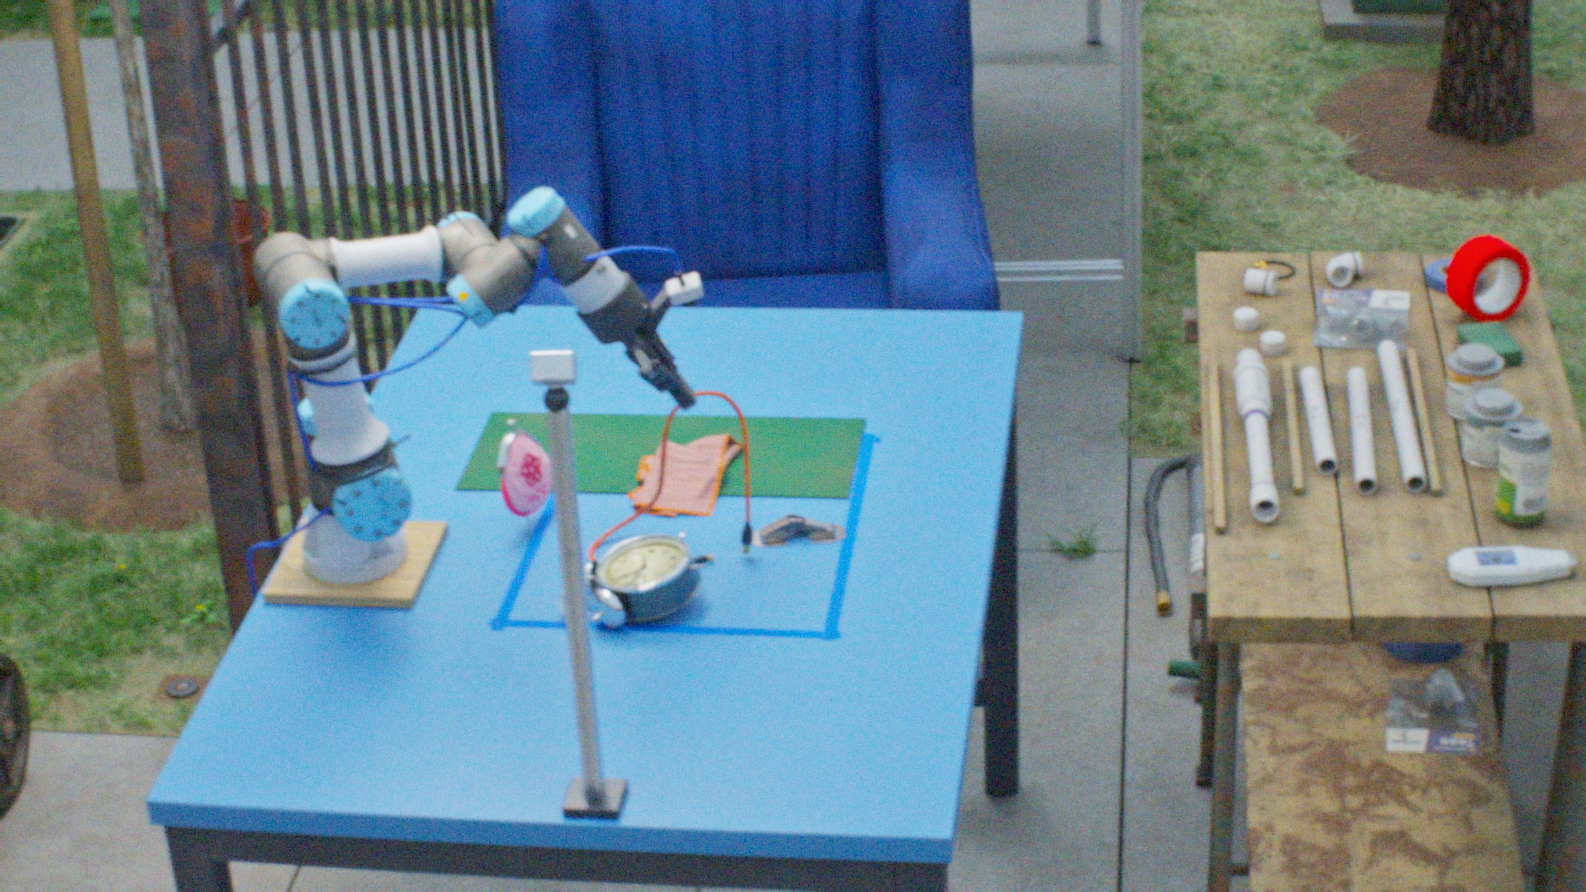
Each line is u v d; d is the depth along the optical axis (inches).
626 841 114.80
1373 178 250.31
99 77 290.96
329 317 121.32
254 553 172.81
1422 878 140.21
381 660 126.76
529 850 116.20
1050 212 245.37
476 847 116.52
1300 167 253.48
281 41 177.05
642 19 188.00
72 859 166.22
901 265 176.13
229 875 121.28
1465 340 149.54
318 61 290.69
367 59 197.21
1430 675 156.99
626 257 193.12
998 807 166.91
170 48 158.06
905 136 186.79
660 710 122.03
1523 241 235.82
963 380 148.73
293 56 292.61
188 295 165.17
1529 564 128.02
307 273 121.82
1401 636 127.03
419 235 127.48
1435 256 161.13
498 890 162.01
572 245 124.43
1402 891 139.38
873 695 122.22
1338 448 141.02
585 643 112.08
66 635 188.15
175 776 119.03
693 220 192.18
